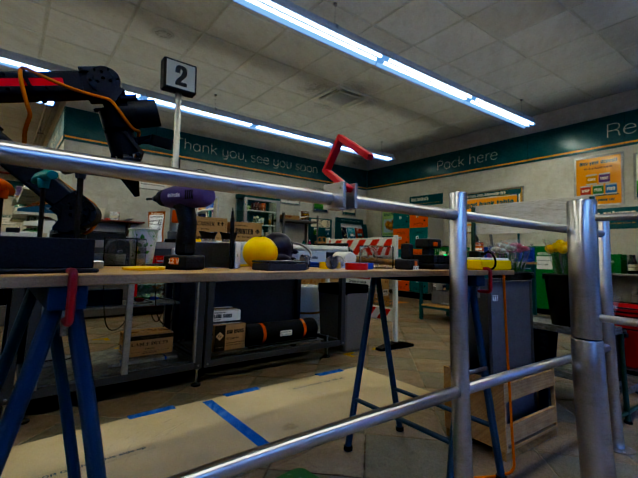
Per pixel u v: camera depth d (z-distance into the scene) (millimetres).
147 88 5531
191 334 2872
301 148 7997
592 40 4216
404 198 8196
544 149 6134
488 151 6823
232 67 4830
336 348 3168
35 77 813
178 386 2263
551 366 1385
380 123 6689
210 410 1919
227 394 2130
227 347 2530
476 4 3613
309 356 2951
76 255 691
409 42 4210
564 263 1978
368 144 7934
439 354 3124
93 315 4511
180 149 6483
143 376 2097
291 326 2814
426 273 1143
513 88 5313
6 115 6921
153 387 2247
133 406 1978
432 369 2702
